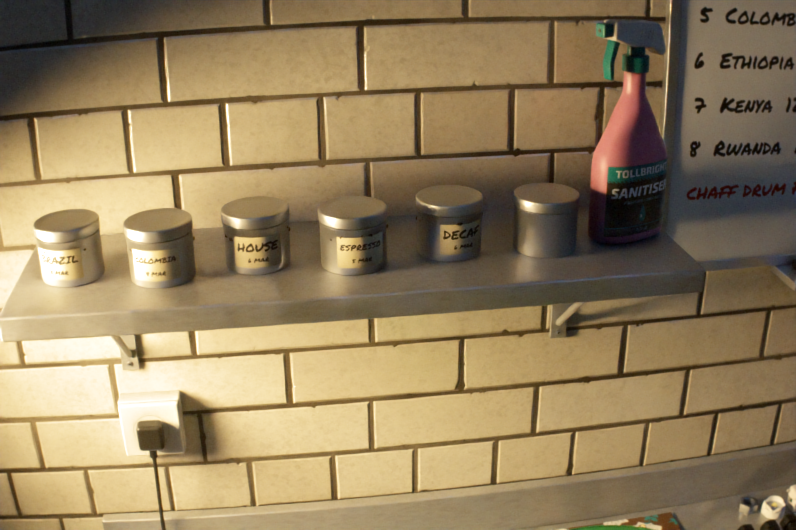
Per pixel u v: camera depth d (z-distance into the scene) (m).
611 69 1.058
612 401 1.401
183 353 1.282
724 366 1.406
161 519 1.329
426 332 1.315
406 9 1.145
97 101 1.139
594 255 1.104
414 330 1.312
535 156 1.238
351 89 1.175
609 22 1.044
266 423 1.339
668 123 1.226
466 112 1.204
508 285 1.034
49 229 1.030
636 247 1.124
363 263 1.058
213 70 1.144
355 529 1.393
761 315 1.381
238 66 1.146
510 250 1.123
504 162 1.236
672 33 1.179
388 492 1.411
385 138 1.204
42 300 1.015
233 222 1.051
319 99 1.175
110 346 1.264
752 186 1.281
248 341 1.287
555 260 1.092
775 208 1.300
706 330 1.376
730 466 1.448
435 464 1.402
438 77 1.183
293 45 1.145
